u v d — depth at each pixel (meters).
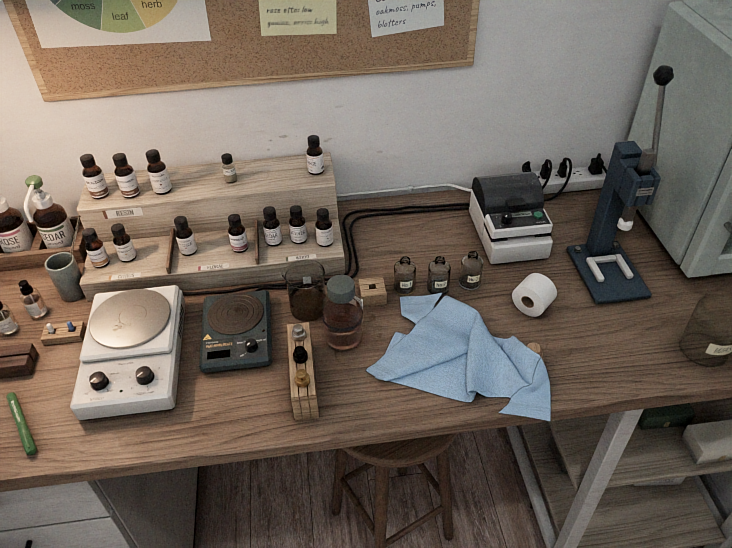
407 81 1.307
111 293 1.187
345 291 1.066
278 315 1.219
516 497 1.891
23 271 1.325
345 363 1.132
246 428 1.041
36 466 1.001
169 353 1.099
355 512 1.870
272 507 1.887
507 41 1.276
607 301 1.213
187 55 1.199
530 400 1.064
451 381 1.095
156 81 1.225
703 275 1.238
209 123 1.314
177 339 1.134
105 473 1.005
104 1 1.114
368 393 1.084
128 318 1.133
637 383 1.086
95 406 1.030
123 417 1.062
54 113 1.256
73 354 1.162
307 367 1.046
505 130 1.420
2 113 1.242
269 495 1.914
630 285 1.234
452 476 1.944
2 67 1.182
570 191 1.474
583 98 1.389
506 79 1.333
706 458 1.428
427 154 1.436
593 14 1.261
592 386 1.083
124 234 1.226
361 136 1.382
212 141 1.343
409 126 1.381
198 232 1.326
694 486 1.744
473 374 1.080
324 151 1.396
